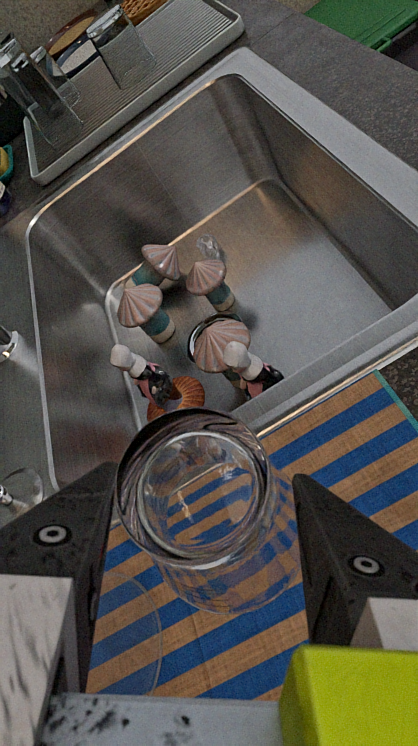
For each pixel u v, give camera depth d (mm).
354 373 388
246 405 423
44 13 1344
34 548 110
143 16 1075
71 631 93
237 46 796
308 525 136
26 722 71
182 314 802
